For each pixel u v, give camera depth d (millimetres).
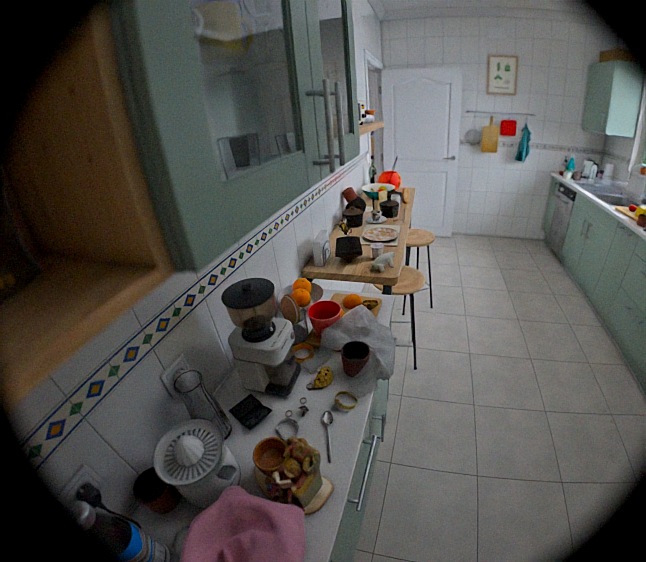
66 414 398
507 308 2435
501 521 1081
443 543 1044
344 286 2188
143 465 555
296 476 510
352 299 1101
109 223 263
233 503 428
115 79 196
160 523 491
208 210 294
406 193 2266
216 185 301
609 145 2695
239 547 384
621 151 2478
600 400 1523
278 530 390
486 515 1118
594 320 2161
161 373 622
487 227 3721
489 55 2729
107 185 238
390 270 1325
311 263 1437
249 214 368
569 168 2814
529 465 1286
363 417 723
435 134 3223
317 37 510
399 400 1756
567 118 2802
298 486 490
